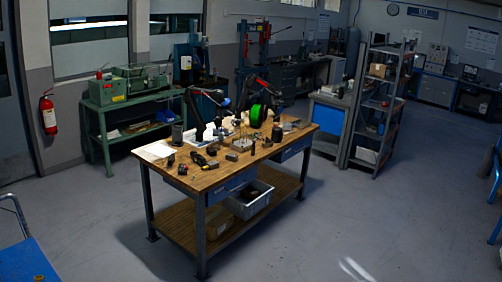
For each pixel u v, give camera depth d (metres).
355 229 2.876
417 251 2.583
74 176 3.313
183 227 2.427
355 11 8.671
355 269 2.385
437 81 7.331
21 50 2.619
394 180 3.812
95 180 3.291
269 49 6.137
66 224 2.554
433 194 3.527
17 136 2.938
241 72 5.028
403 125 5.892
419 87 7.678
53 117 2.998
